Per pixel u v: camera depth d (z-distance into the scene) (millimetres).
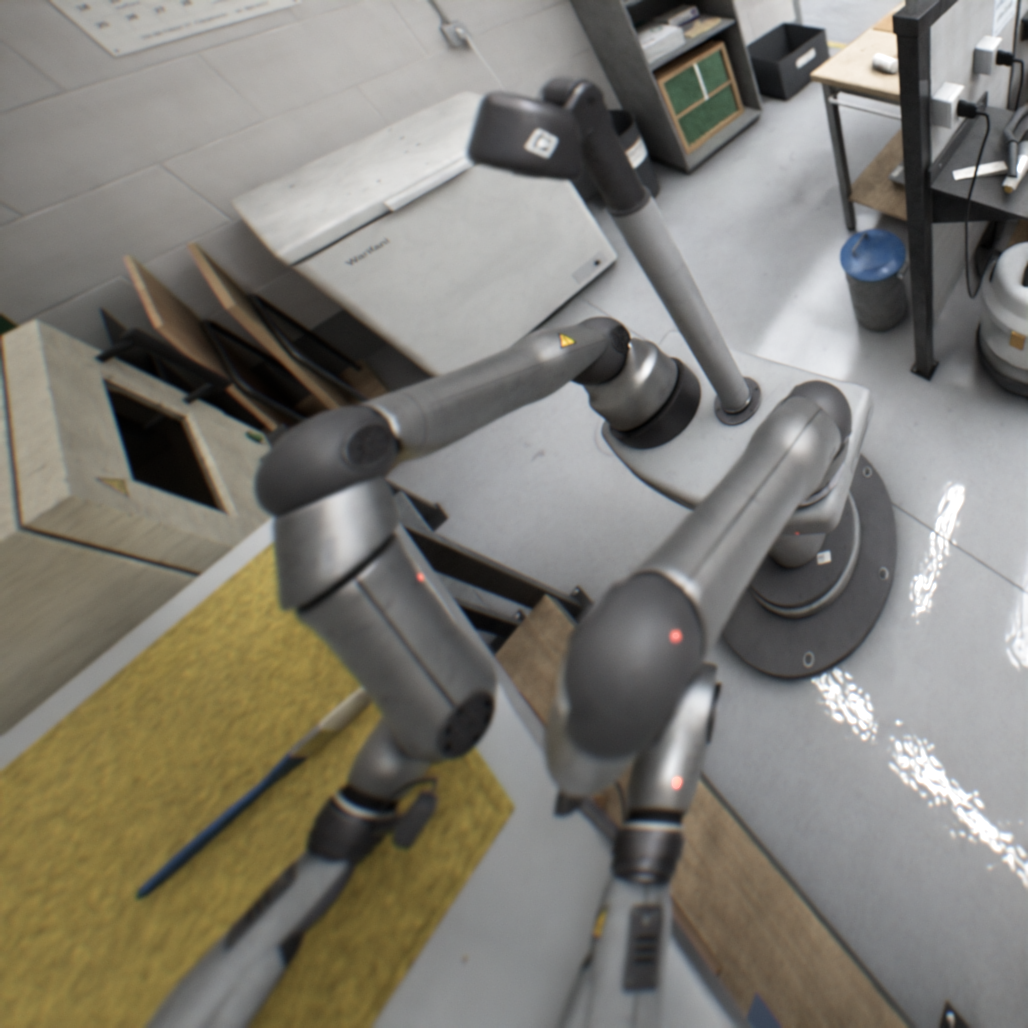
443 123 1813
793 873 980
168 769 559
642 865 432
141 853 514
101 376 876
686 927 812
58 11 1277
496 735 559
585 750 316
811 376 950
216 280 1374
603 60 2530
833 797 1049
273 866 500
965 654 1199
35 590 618
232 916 478
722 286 2156
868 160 2762
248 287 1693
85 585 651
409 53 1902
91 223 1398
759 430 601
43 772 567
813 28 3583
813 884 969
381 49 1830
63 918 487
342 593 434
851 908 944
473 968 447
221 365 1389
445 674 469
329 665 617
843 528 1307
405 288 1603
